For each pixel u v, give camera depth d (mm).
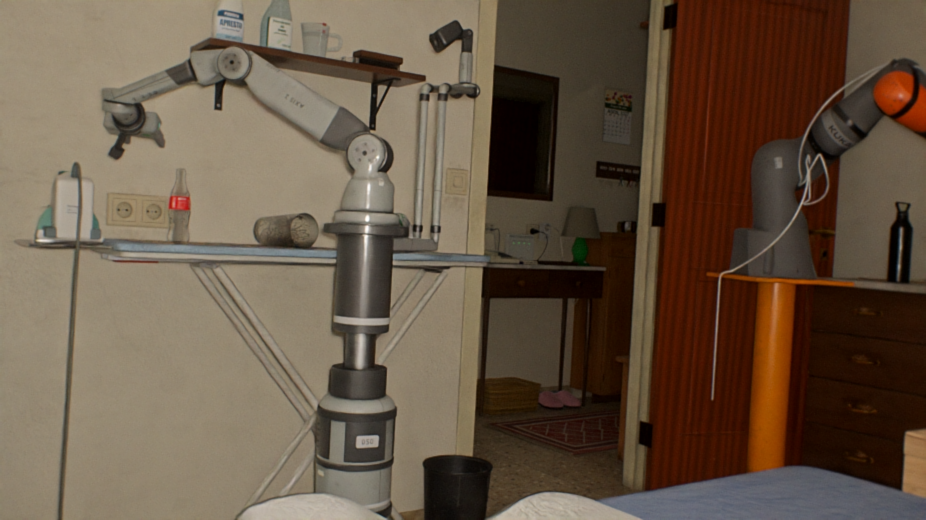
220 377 2295
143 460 2192
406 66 2570
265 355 2203
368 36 2493
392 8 2533
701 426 3275
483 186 2738
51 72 2026
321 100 1697
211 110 2245
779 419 2737
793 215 2690
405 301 2610
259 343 2353
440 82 2641
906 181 3452
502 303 4836
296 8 2364
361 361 1689
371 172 1666
